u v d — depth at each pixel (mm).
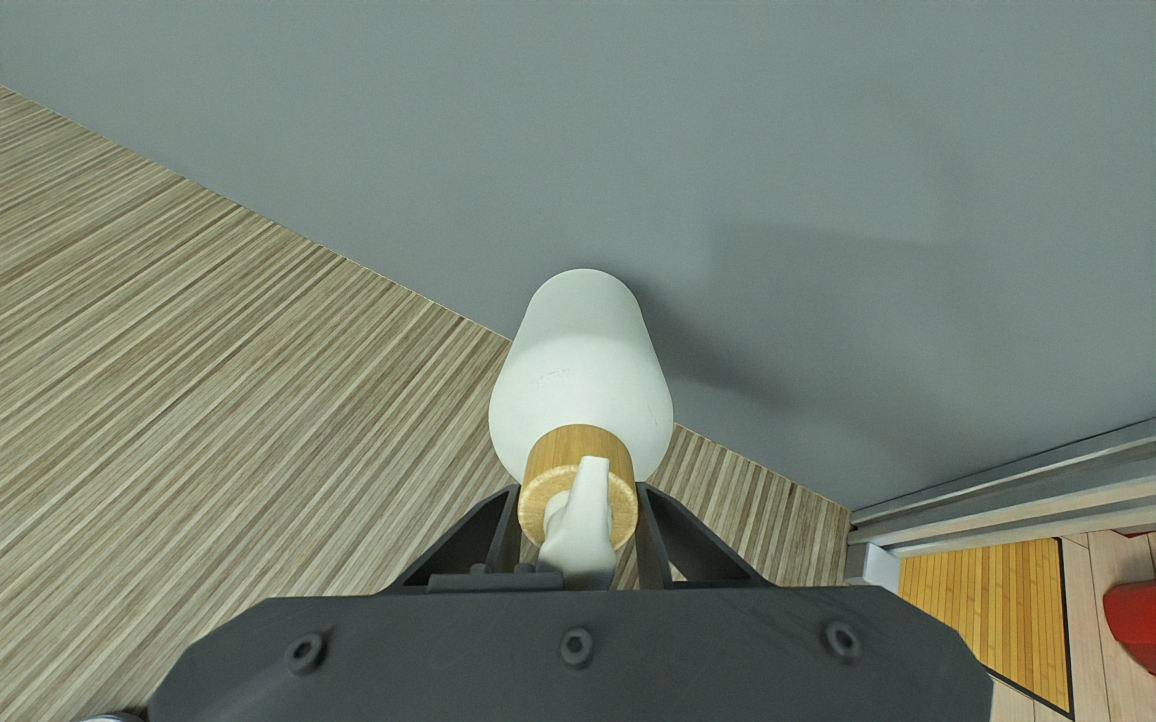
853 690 57
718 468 391
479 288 391
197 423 371
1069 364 193
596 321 175
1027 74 132
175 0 290
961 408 240
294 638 63
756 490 383
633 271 280
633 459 155
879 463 311
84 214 481
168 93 389
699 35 165
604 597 68
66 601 300
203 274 453
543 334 169
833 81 156
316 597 68
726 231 225
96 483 340
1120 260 156
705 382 336
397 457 371
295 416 382
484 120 244
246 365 403
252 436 370
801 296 233
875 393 261
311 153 353
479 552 127
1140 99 126
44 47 437
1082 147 139
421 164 299
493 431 163
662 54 176
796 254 216
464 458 376
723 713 55
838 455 327
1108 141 135
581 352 152
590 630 63
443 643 62
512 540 120
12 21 426
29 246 452
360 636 63
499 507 130
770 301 246
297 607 66
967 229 172
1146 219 145
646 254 263
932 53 139
